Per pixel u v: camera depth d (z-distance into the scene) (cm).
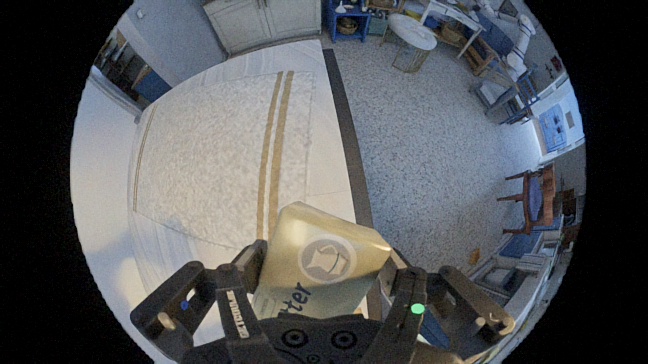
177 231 24.6
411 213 106.4
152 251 22.7
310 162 28.3
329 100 31.4
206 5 57.5
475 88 123.2
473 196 109.1
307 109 30.4
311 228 7.8
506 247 85.0
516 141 126.1
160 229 24.5
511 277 54.2
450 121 123.6
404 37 97.6
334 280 7.6
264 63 33.9
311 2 96.3
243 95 31.3
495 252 95.8
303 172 27.9
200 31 75.7
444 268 5.9
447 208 107.0
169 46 46.4
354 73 130.5
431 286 5.3
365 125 119.3
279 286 7.6
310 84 31.8
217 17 78.5
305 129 29.5
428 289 5.4
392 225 104.7
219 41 114.5
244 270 6.6
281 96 31.1
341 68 131.5
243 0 72.7
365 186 28.3
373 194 109.0
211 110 30.6
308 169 28.0
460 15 70.0
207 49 96.1
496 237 99.6
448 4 69.2
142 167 27.3
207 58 99.8
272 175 27.7
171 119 30.4
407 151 115.8
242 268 6.6
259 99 30.9
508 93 90.9
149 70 43.5
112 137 17.0
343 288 7.5
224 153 28.4
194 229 25.0
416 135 118.9
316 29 132.8
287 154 28.5
